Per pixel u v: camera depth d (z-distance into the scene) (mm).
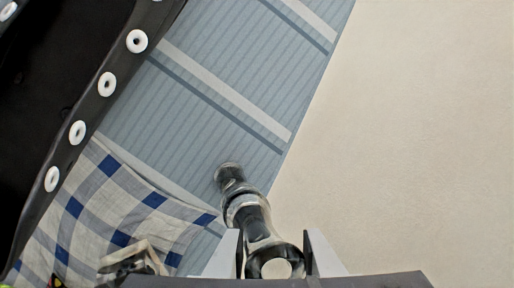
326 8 330
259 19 319
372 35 631
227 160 339
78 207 317
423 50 470
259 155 345
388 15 626
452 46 420
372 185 400
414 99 427
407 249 305
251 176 347
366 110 503
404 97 447
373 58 577
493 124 301
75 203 315
